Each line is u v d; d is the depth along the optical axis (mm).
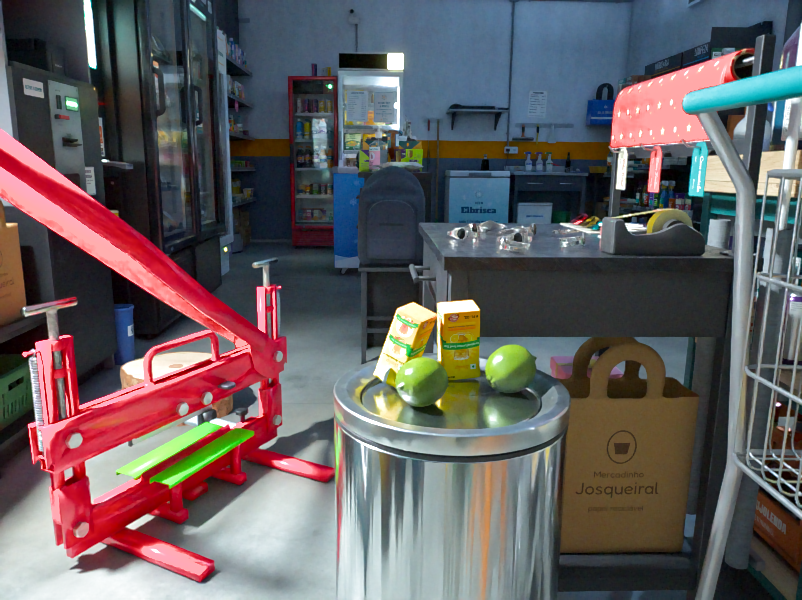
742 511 1223
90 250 1423
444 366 863
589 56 7080
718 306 995
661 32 6248
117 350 2776
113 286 3105
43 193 1161
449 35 6987
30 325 1917
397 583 708
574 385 1168
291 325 3525
